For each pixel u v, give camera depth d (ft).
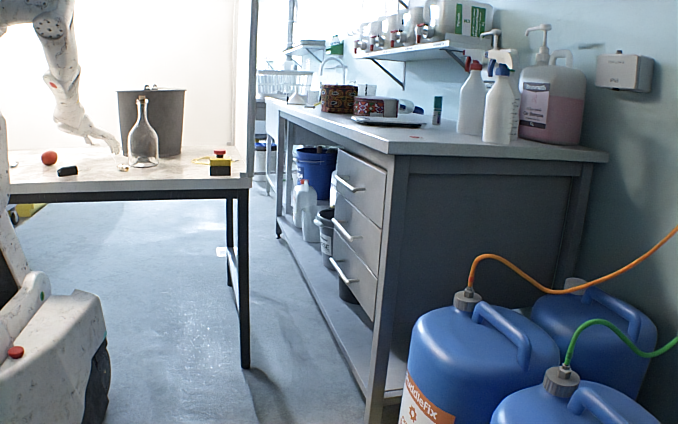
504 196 4.084
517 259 4.318
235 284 6.154
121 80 6.541
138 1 6.281
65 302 4.182
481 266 4.231
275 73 14.279
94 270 7.962
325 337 6.314
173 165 5.360
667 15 3.194
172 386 4.998
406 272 4.047
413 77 8.363
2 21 3.048
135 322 6.325
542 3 4.784
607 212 4.082
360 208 4.420
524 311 5.381
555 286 4.485
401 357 4.954
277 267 8.684
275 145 16.056
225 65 6.894
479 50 4.247
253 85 4.576
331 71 14.066
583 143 4.370
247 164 4.781
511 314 3.323
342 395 5.069
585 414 2.164
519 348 2.681
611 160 4.007
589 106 4.248
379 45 7.395
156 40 6.517
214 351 5.793
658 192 3.477
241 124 6.060
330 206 9.991
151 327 6.236
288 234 8.941
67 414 3.487
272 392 5.056
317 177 10.969
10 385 2.983
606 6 3.862
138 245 9.373
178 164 5.435
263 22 29.337
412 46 6.280
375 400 4.205
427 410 2.919
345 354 5.067
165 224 10.867
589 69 4.198
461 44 5.326
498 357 2.749
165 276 7.962
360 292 4.464
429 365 2.890
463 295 3.343
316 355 5.861
